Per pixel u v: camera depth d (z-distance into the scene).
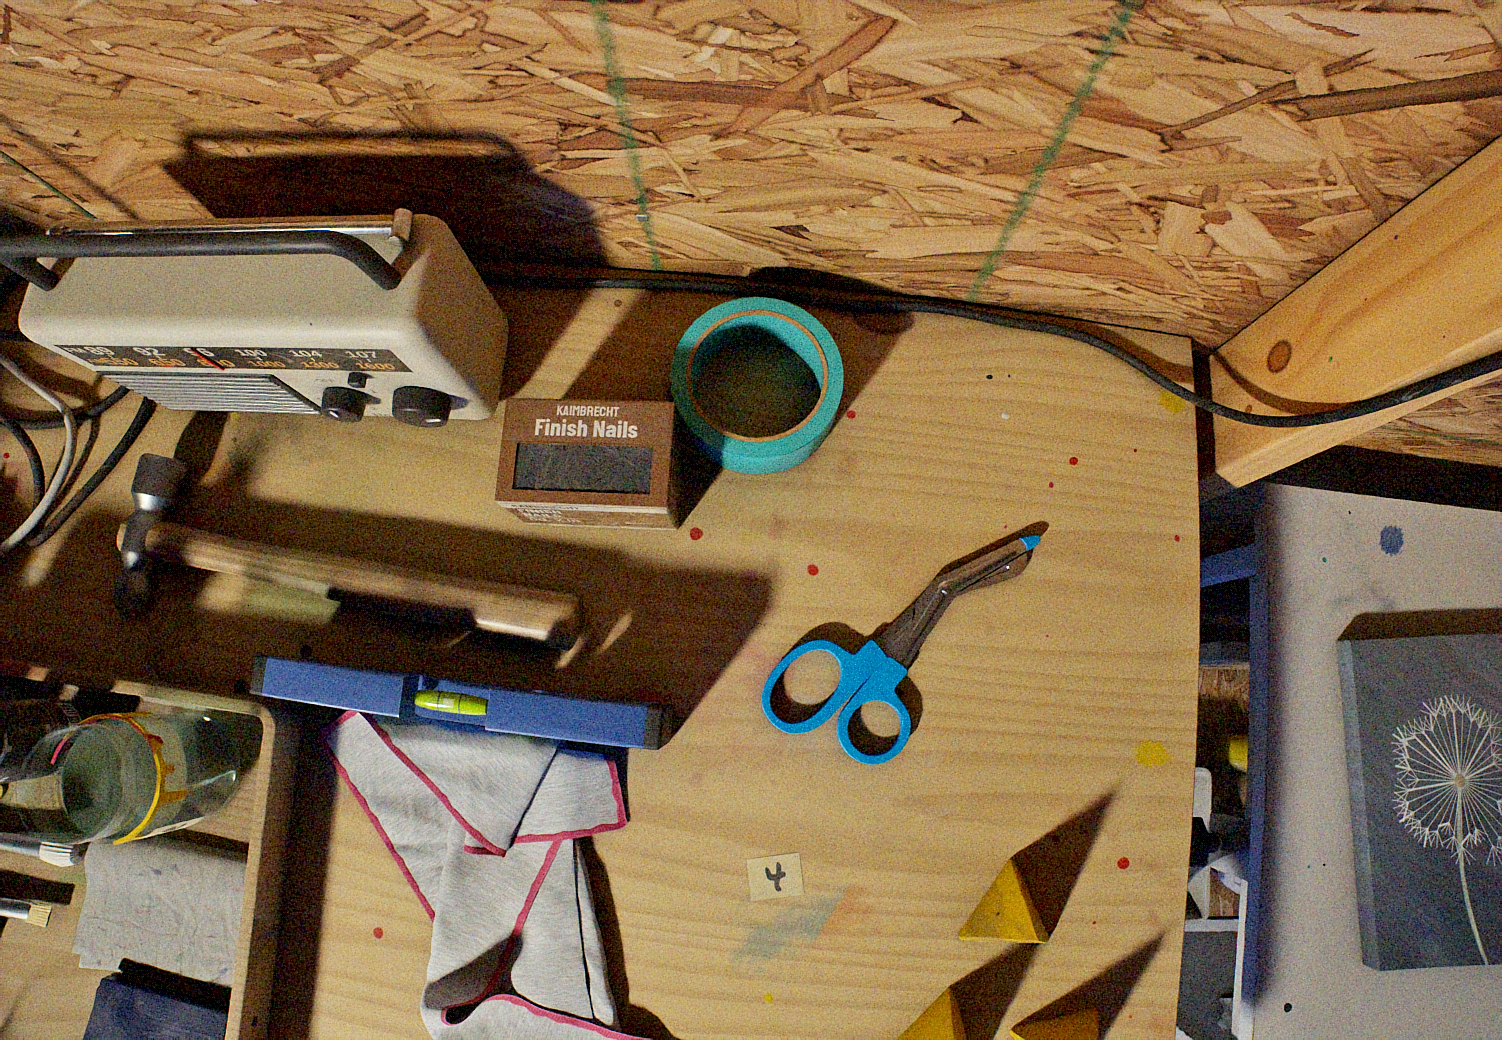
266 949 0.390
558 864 0.413
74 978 0.395
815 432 0.440
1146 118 0.312
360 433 0.477
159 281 0.353
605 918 0.413
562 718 0.389
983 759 0.434
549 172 0.405
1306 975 0.508
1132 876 0.418
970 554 0.461
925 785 0.431
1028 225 0.405
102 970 0.396
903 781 0.432
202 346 0.359
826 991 0.405
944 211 0.404
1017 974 0.406
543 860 0.414
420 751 0.420
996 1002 0.402
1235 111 0.297
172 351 0.365
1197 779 1.026
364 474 0.471
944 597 0.449
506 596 0.431
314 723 0.436
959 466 0.474
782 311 0.456
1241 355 0.473
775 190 0.405
